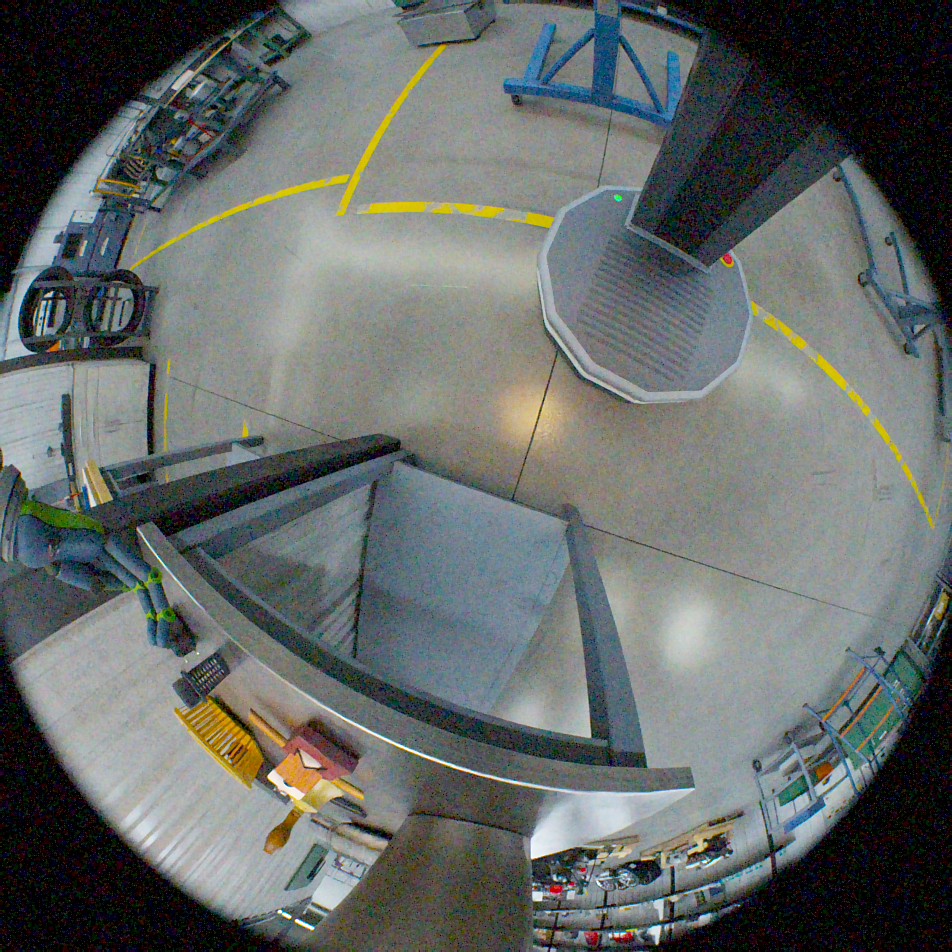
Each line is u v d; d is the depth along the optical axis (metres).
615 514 0.965
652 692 1.077
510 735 0.216
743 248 0.620
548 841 0.185
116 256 1.533
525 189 0.781
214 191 1.040
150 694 0.215
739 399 0.772
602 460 0.940
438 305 0.950
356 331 1.035
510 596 0.918
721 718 1.019
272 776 0.170
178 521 0.307
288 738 0.224
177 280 1.256
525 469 1.005
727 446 0.818
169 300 1.311
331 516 0.799
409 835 0.174
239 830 0.319
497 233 0.847
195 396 1.354
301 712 0.187
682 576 0.946
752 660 0.920
